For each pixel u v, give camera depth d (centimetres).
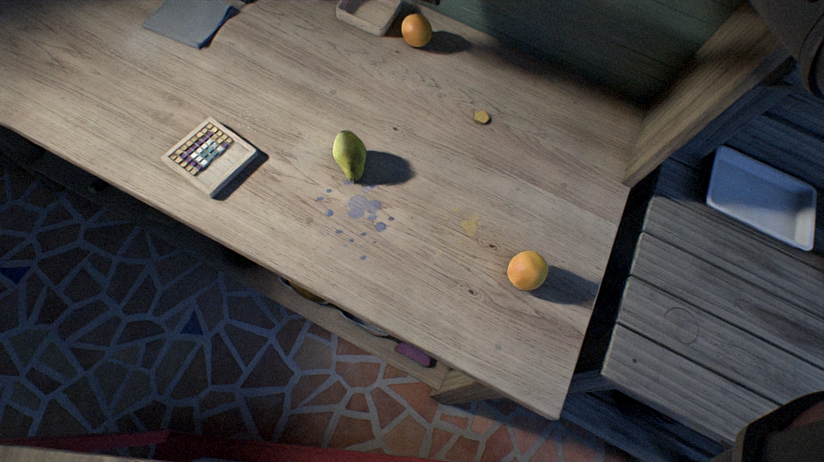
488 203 83.5
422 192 83.0
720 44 73.8
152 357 148.9
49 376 143.4
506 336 73.5
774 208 92.1
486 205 83.3
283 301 143.4
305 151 84.0
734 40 69.1
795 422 10.7
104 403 141.9
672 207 90.0
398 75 94.1
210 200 77.9
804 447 9.2
